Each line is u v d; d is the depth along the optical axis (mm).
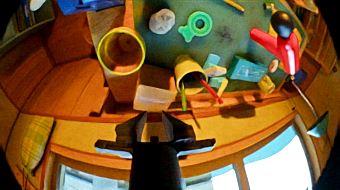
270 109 441
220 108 449
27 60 333
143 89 240
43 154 173
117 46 230
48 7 271
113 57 214
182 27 224
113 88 358
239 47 277
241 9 174
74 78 600
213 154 294
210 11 197
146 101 272
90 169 251
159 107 298
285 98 511
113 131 354
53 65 779
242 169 265
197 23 224
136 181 63
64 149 242
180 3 183
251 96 492
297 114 387
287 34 71
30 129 165
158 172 70
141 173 69
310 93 471
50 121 271
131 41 245
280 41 103
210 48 281
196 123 398
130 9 181
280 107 449
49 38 553
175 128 122
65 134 298
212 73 291
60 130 303
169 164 81
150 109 301
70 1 57
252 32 219
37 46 437
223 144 327
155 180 62
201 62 318
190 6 189
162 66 316
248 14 187
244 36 245
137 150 95
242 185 216
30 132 158
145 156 85
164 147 97
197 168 296
